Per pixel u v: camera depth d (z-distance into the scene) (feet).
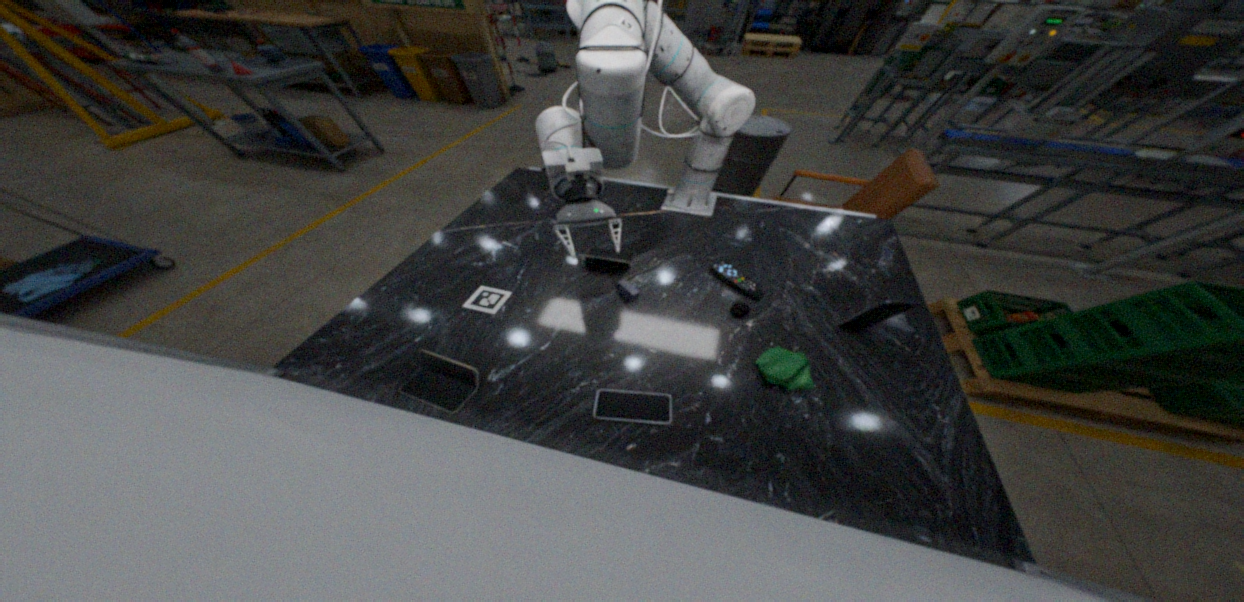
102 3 12.717
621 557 0.430
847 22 24.048
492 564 0.323
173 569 0.210
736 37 25.903
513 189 3.751
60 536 0.215
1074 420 4.839
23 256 6.574
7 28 9.422
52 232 7.111
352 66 14.265
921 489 1.745
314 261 6.720
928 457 1.859
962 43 9.713
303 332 5.513
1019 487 4.198
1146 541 3.840
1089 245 7.755
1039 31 7.807
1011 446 4.552
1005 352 4.710
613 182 3.930
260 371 2.019
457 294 2.611
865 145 11.722
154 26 14.866
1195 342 3.123
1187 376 3.621
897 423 1.990
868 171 10.298
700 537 0.647
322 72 8.058
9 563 0.184
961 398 2.116
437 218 7.885
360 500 0.403
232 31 13.777
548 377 2.133
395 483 0.505
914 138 12.319
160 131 10.542
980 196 9.403
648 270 2.872
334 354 2.205
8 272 5.591
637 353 2.280
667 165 10.179
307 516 0.327
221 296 6.004
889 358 2.312
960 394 2.135
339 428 0.852
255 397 1.024
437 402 1.976
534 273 2.804
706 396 2.074
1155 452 4.552
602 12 1.353
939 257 7.411
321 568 0.249
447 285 2.676
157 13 13.085
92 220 7.441
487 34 11.480
